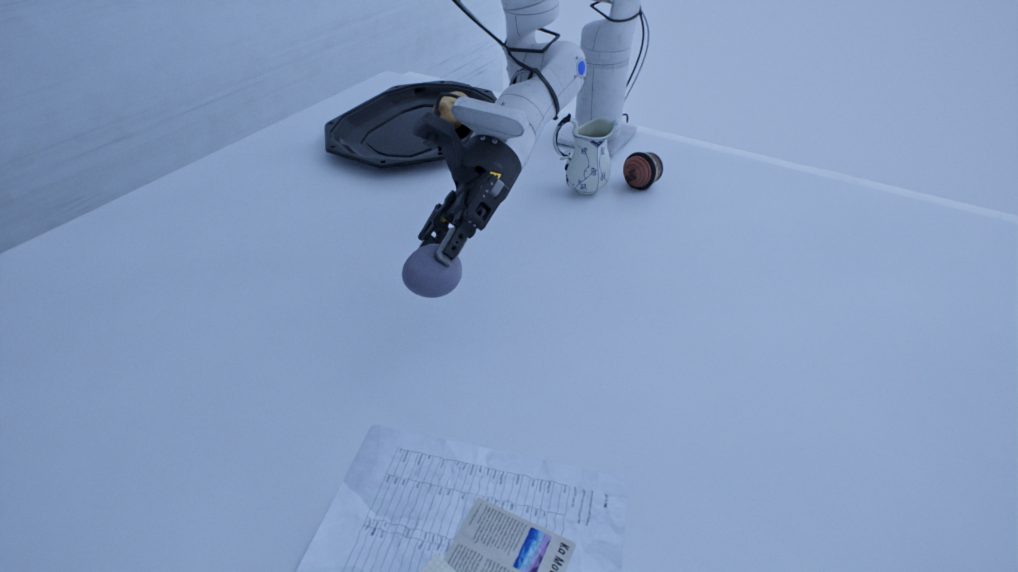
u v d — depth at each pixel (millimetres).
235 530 510
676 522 512
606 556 489
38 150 1276
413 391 630
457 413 606
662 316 717
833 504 523
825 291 750
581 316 719
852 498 527
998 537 498
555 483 542
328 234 863
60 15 1224
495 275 783
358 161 987
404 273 564
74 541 504
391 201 933
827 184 959
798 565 482
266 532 509
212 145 1631
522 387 632
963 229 855
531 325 707
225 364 663
